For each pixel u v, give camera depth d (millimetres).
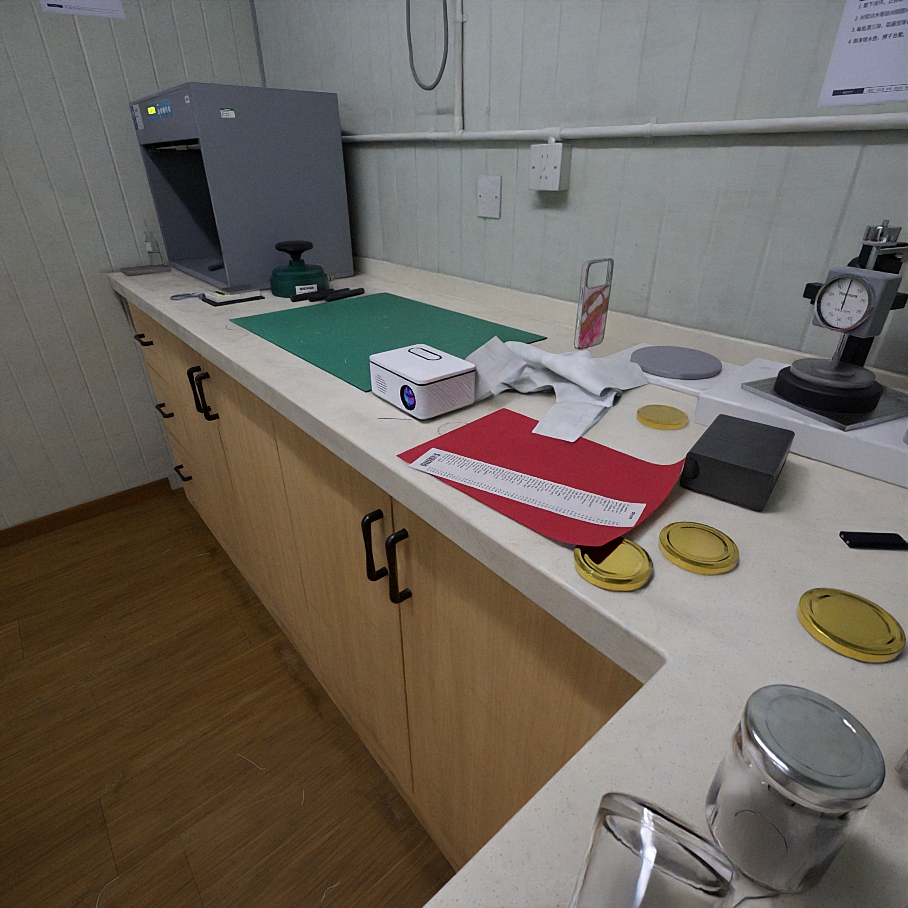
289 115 1422
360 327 1184
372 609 924
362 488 793
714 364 895
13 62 1510
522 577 507
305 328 1179
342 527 910
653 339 1049
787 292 859
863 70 707
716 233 914
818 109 757
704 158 891
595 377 812
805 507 565
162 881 1028
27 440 1863
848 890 268
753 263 884
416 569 739
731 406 702
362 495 801
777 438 602
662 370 873
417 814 1113
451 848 1012
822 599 430
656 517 550
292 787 1181
